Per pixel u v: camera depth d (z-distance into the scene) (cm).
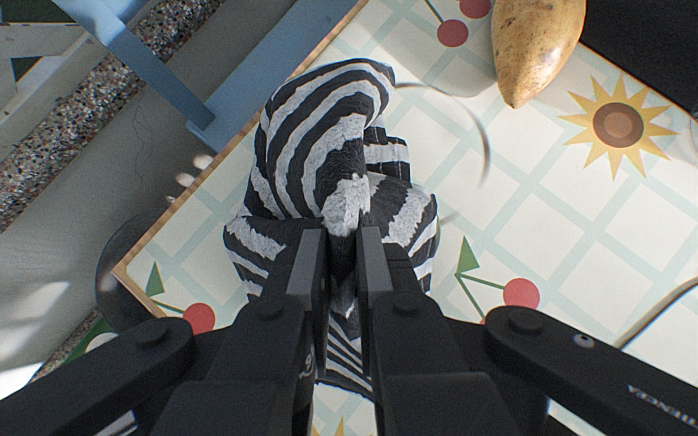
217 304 23.7
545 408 5.6
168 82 47.4
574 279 22.5
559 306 22.3
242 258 19.4
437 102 25.1
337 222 9.3
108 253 76.0
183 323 6.1
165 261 24.4
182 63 67.5
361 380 18.7
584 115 24.2
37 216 64.5
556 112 24.4
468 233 23.4
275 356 5.3
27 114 55.8
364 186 10.7
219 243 24.4
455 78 25.3
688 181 23.1
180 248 24.5
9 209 57.6
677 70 24.0
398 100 25.3
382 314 6.1
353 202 9.9
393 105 25.2
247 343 5.6
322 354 7.6
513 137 24.3
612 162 23.6
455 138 24.5
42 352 93.2
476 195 23.8
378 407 6.6
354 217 9.7
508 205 23.5
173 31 60.1
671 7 24.8
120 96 60.0
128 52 41.2
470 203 23.7
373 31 26.3
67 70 56.2
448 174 24.2
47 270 75.3
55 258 74.8
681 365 21.3
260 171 19.9
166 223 25.0
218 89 58.6
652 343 21.6
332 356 19.7
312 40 58.9
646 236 22.7
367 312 7.2
